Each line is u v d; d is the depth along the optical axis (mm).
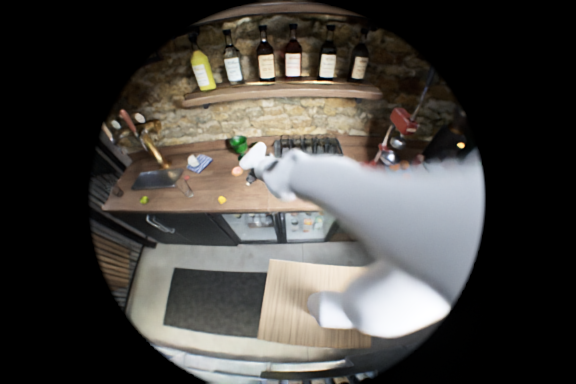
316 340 523
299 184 204
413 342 1072
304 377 594
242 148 1024
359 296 174
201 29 591
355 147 1188
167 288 1416
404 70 741
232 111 1021
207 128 1073
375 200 85
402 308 130
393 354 883
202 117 1029
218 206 918
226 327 1239
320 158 192
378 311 147
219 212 965
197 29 563
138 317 1223
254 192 968
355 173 108
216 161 1139
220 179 1037
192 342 1149
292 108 1001
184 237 1373
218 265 1570
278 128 1118
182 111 968
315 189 167
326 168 156
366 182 94
